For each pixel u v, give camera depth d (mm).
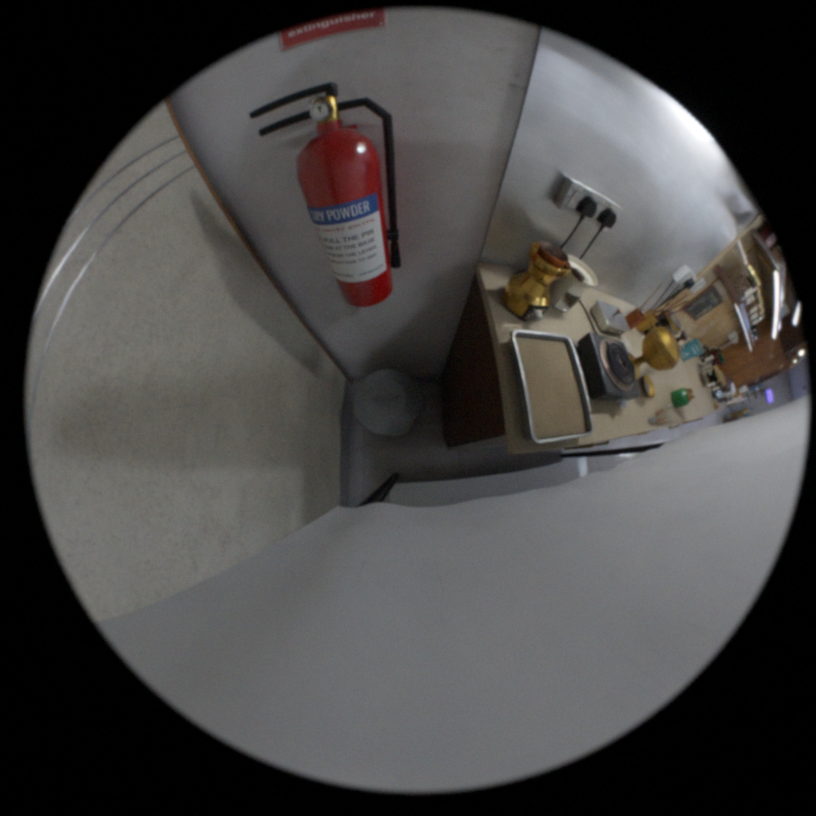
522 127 113
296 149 145
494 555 129
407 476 1147
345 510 289
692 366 417
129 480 82
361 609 68
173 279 142
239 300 317
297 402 620
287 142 125
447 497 908
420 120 130
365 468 1153
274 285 434
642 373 378
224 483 280
